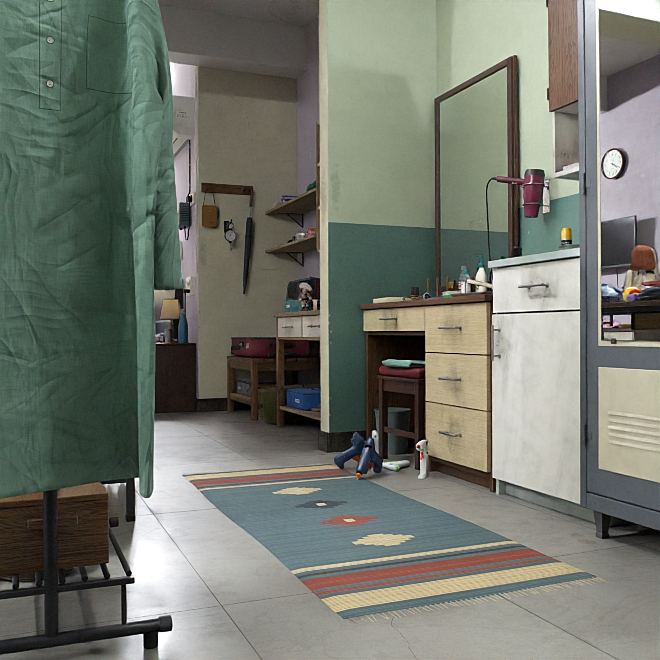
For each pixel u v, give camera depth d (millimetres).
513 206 3306
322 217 3805
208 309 5702
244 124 5810
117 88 1344
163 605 1650
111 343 1361
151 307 1266
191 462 3470
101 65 1329
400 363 3343
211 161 5711
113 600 1680
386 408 3543
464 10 3726
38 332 1266
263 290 5868
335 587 1753
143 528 2301
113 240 1355
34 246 1266
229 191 5746
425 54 3953
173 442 4101
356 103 3800
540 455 2508
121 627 1403
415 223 3928
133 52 1289
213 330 5716
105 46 1332
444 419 3075
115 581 1400
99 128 1328
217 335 5728
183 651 1410
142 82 1274
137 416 1391
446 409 3060
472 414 2885
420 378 3257
